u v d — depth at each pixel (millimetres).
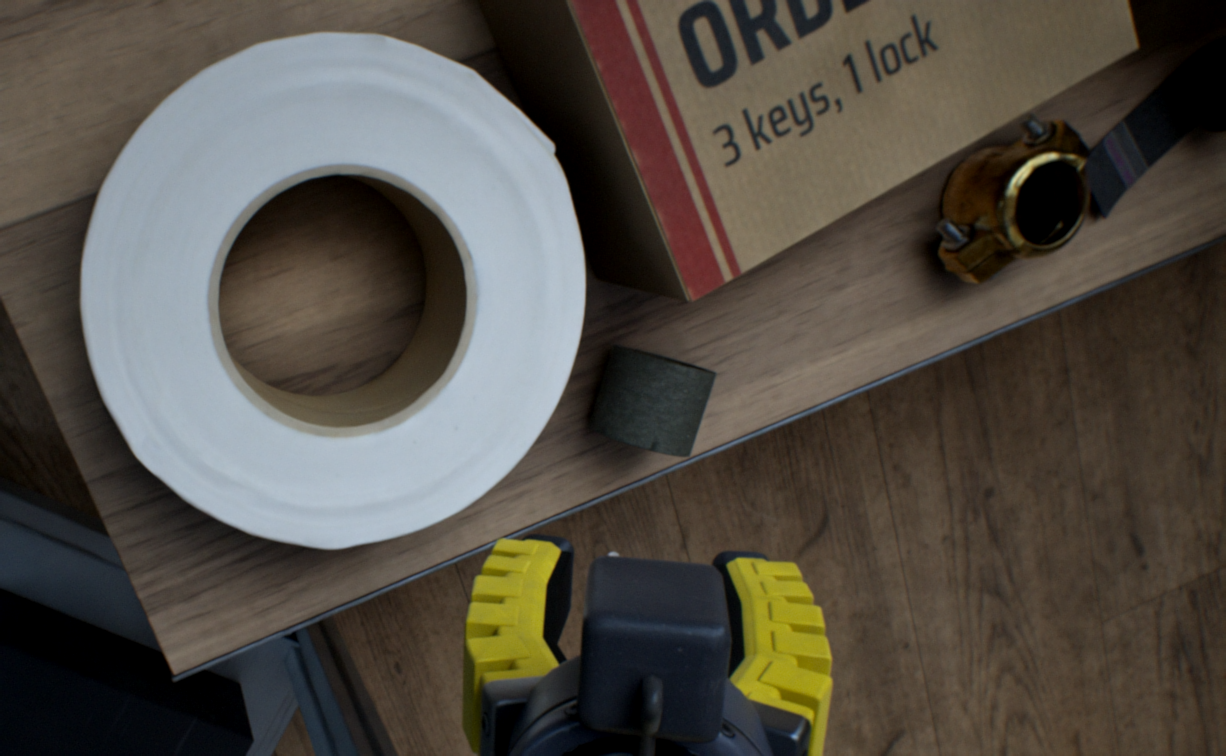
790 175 339
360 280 389
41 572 895
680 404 388
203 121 313
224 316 381
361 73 319
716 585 185
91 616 914
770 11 324
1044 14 344
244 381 335
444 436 353
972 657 1327
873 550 1254
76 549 899
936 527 1265
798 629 244
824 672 231
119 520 392
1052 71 349
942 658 1317
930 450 1236
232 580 407
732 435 438
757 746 193
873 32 333
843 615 1268
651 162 328
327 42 314
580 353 414
